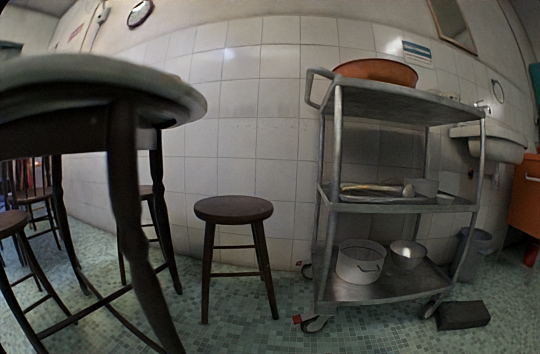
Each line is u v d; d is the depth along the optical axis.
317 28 0.827
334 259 0.837
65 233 0.456
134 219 0.231
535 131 0.581
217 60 0.914
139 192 0.244
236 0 0.851
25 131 0.122
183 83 0.264
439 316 0.475
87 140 0.195
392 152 0.869
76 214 1.251
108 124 0.200
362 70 0.508
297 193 0.955
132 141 0.225
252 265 1.040
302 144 0.922
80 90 0.140
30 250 0.247
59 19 1.055
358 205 0.484
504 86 0.638
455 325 0.394
